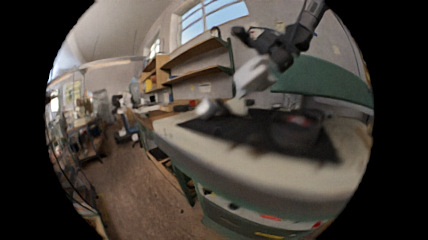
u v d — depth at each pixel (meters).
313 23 0.062
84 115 0.999
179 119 0.348
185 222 0.539
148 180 1.052
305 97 0.596
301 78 0.328
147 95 3.073
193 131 0.227
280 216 0.099
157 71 1.580
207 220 0.519
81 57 1.170
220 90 1.161
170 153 0.282
